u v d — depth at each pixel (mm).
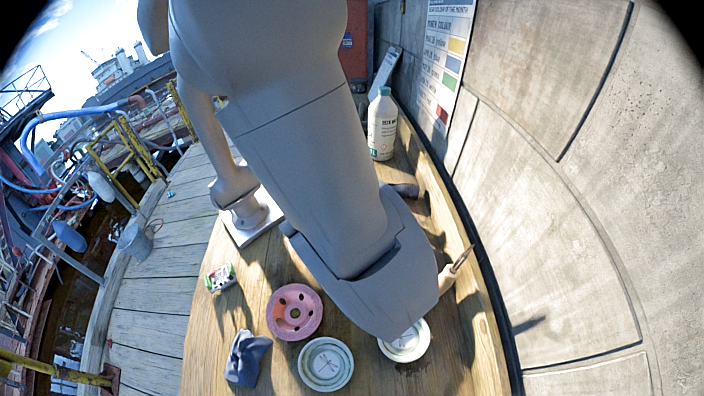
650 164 66
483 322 305
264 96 62
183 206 1831
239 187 416
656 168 61
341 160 93
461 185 447
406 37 561
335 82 72
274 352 363
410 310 165
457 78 352
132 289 1329
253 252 482
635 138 74
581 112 126
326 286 138
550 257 216
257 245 492
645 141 64
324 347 360
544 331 220
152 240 1612
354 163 99
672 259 54
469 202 423
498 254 337
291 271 454
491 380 265
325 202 104
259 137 75
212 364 344
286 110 68
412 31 498
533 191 236
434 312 398
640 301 87
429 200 521
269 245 491
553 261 211
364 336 379
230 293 427
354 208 113
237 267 461
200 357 349
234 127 72
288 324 388
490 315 301
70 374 530
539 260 237
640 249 89
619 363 97
